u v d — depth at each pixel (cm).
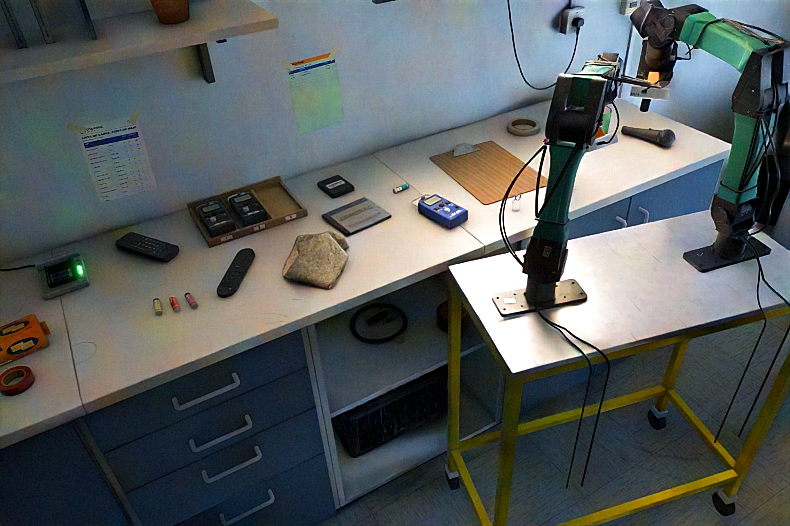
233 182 175.8
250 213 159.0
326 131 182.5
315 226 160.1
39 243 157.2
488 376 198.4
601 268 142.3
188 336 128.7
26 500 122.8
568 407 221.6
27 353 125.7
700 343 243.8
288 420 149.9
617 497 192.6
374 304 195.5
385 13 172.6
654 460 202.5
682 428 212.1
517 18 196.3
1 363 123.3
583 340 123.3
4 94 136.7
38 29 131.7
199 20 131.5
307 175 182.3
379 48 177.2
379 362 176.7
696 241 149.0
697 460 201.8
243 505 158.0
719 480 173.3
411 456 195.5
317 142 182.8
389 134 194.4
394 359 177.4
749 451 167.9
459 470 179.8
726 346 241.9
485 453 207.7
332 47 169.8
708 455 203.1
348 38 170.8
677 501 190.6
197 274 145.8
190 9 139.2
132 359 124.1
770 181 293.2
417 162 185.7
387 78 183.6
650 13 140.1
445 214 155.8
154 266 149.2
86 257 153.6
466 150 188.6
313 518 177.0
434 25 182.4
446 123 203.7
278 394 143.5
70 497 128.0
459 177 176.5
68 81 141.7
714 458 202.1
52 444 119.1
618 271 141.1
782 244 266.4
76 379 120.5
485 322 129.6
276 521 168.7
